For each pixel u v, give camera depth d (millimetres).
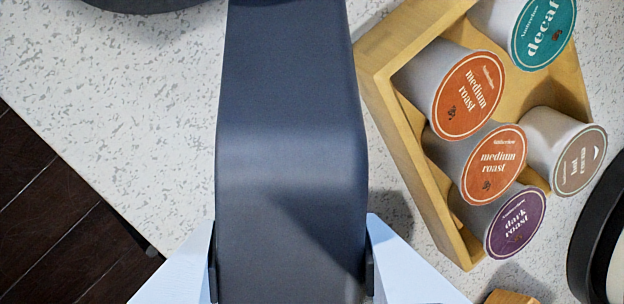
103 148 437
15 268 1560
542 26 503
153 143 453
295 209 253
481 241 580
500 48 562
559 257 727
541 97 608
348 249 260
